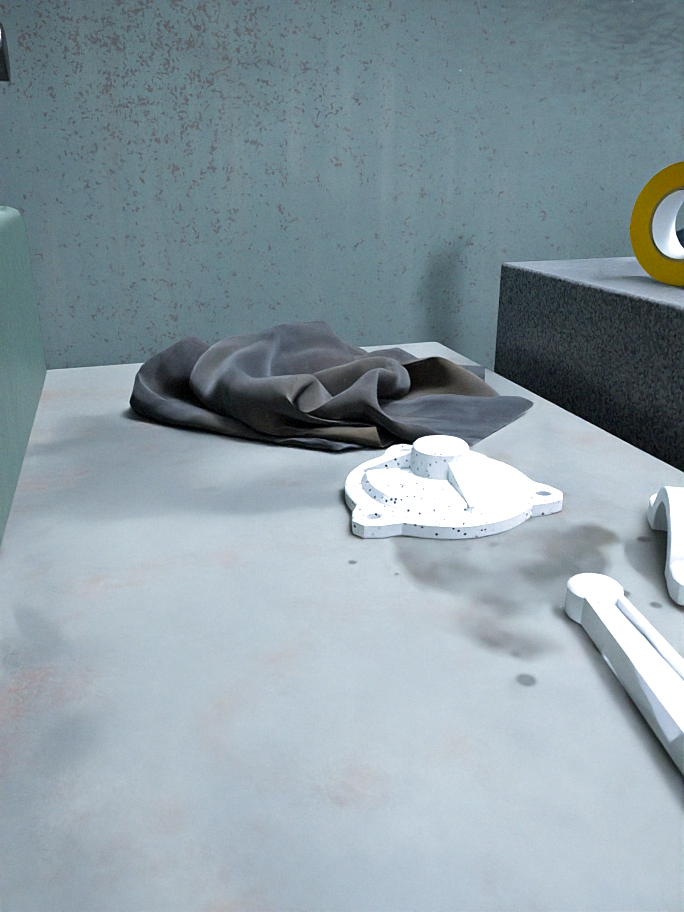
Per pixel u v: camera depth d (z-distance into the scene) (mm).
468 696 220
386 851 171
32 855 170
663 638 246
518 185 661
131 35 543
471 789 187
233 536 316
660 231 490
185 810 182
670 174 468
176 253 602
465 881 163
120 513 337
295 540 312
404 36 594
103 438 430
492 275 683
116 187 574
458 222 657
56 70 538
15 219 458
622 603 246
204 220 599
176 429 444
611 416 483
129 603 268
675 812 180
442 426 437
